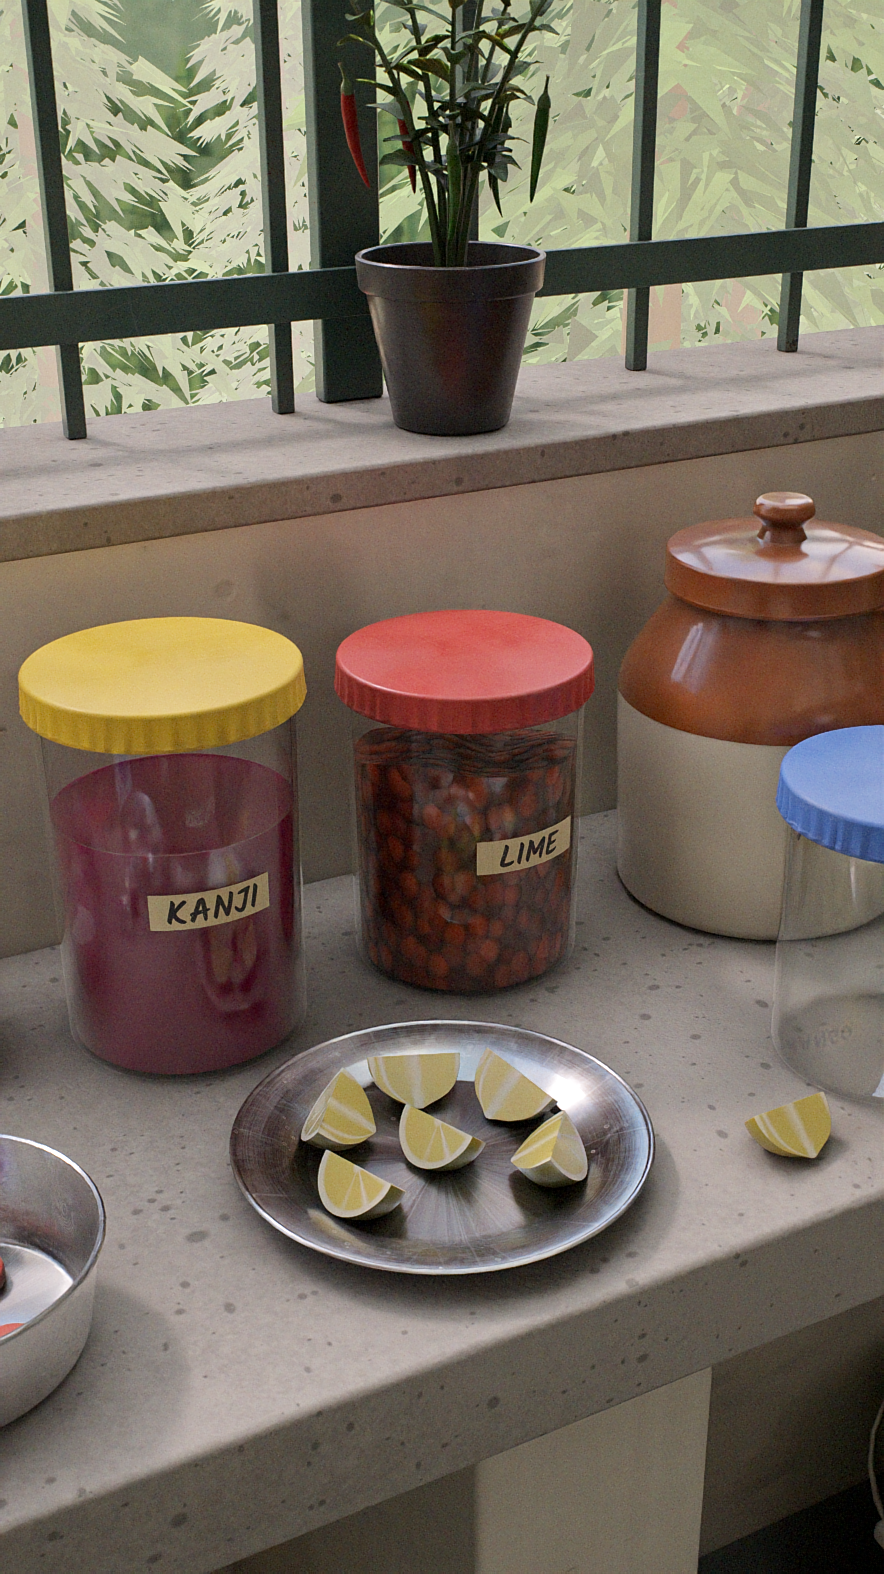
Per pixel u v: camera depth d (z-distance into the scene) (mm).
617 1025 785
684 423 919
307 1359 598
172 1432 568
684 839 840
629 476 915
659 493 928
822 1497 1346
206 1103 734
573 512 907
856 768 716
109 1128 718
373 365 964
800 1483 1326
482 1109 722
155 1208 672
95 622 807
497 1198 670
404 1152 689
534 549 904
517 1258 622
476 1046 750
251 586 837
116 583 805
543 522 901
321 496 836
